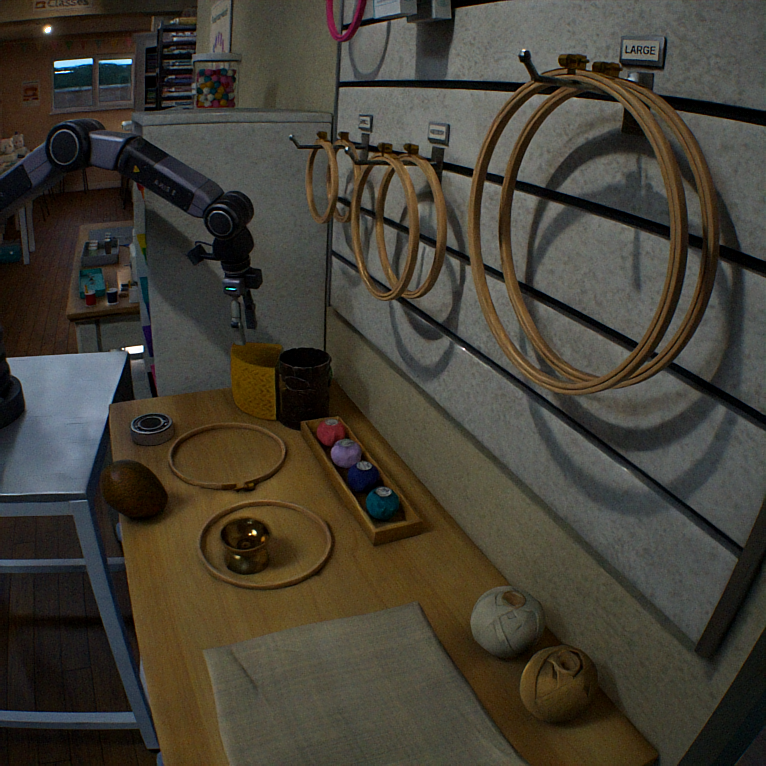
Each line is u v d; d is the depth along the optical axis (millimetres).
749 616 419
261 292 1161
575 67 401
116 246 2195
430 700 572
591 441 563
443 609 691
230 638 628
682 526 463
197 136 989
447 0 636
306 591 705
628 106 365
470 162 676
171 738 504
